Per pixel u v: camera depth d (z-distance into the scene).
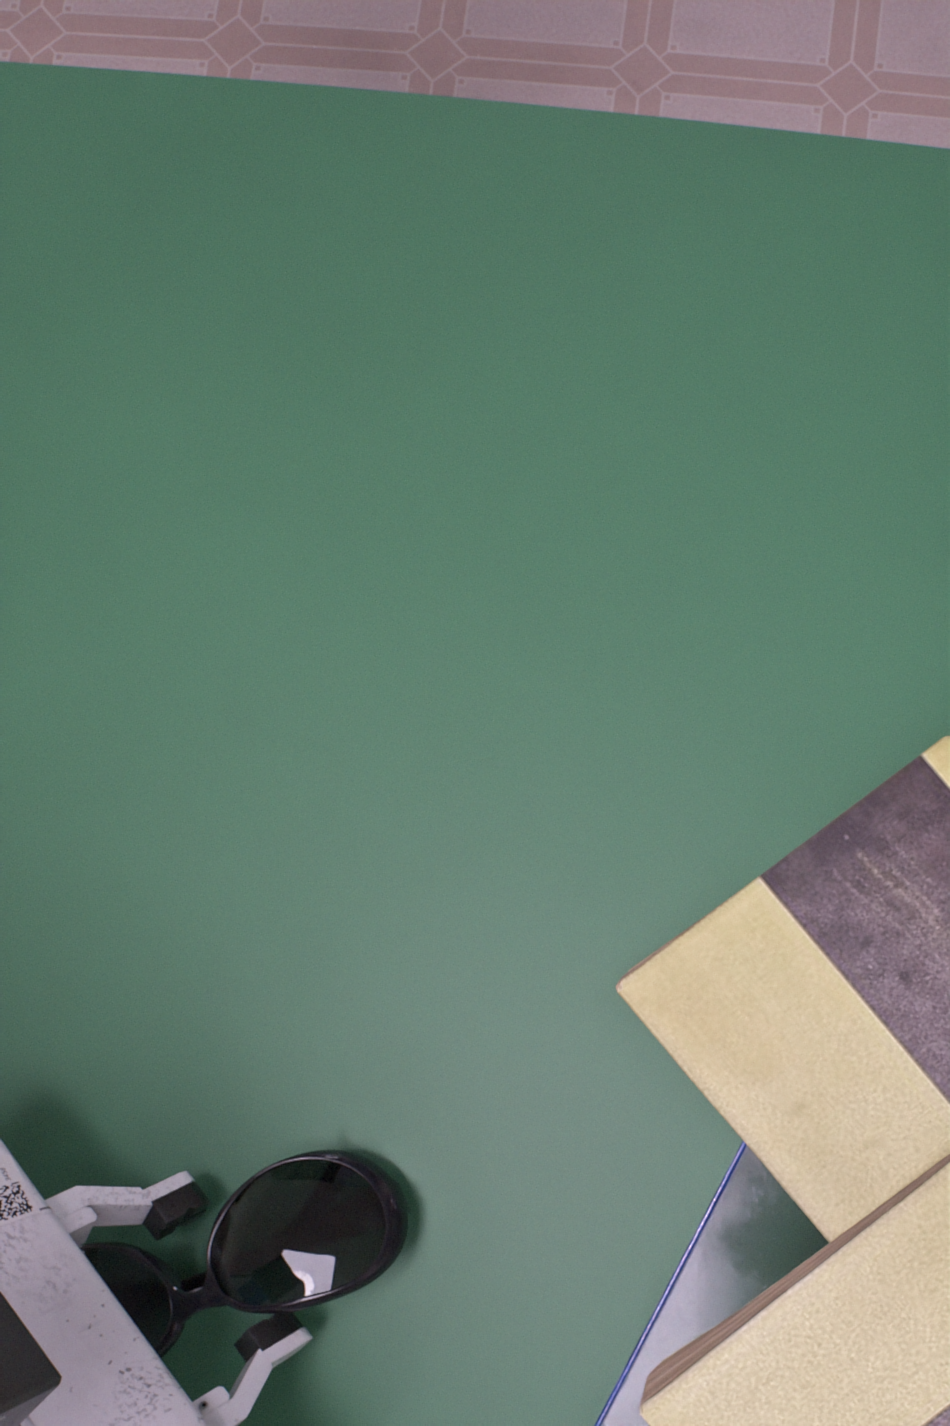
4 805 0.444
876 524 0.446
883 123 1.286
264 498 0.447
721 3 1.291
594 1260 0.437
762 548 0.446
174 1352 0.436
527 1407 0.435
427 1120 0.439
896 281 0.449
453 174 0.452
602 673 0.444
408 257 0.450
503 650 0.445
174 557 0.447
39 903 0.442
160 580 0.446
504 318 0.449
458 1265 0.437
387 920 0.441
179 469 0.448
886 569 0.445
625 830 0.442
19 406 0.449
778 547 0.446
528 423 0.448
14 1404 0.285
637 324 0.449
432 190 0.451
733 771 0.443
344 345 0.449
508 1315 0.436
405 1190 0.438
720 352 0.449
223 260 0.451
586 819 0.442
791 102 1.287
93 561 0.447
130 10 1.294
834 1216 0.311
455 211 0.451
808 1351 0.294
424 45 1.291
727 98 1.287
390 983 0.441
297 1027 0.440
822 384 0.448
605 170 0.451
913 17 1.290
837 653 0.444
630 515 0.447
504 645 0.445
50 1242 0.377
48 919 0.442
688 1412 0.295
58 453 0.448
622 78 1.289
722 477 0.447
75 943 0.442
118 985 0.441
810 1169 0.312
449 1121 0.439
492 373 0.449
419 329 0.449
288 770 0.444
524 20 1.292
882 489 0.447
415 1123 0.439
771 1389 0.294
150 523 0.447
